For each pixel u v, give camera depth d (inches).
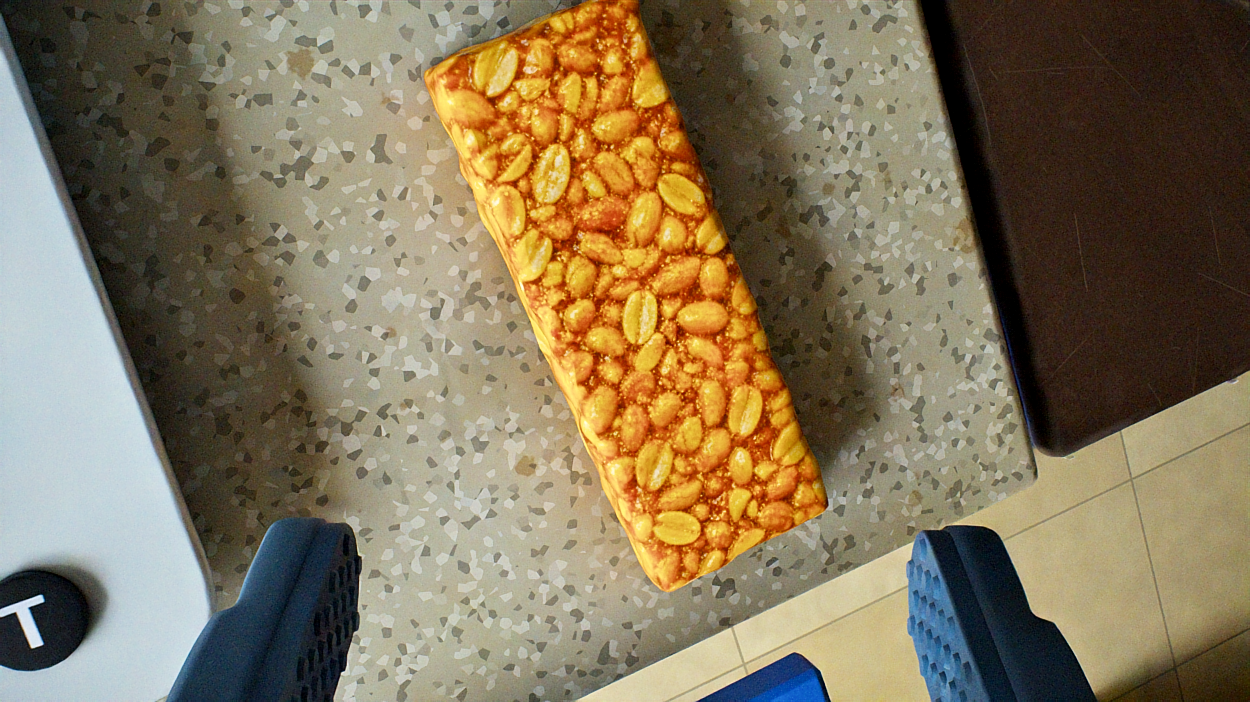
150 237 9.43
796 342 11.22
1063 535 56.71
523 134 9.60
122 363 8.85
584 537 10.88
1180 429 57.82
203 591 9.26
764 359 10.54
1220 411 58.37
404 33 9.76
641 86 9.82
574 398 10.14
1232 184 12.71
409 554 10.42
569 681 11.05
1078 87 11.98
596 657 11.09
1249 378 58.59
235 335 9.73
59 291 8.64
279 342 9.84
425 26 9.80
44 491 8.81
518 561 10.73
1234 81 12.52
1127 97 12.16
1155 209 12.47
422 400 10.26
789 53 10.77
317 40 9.58
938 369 11.71
